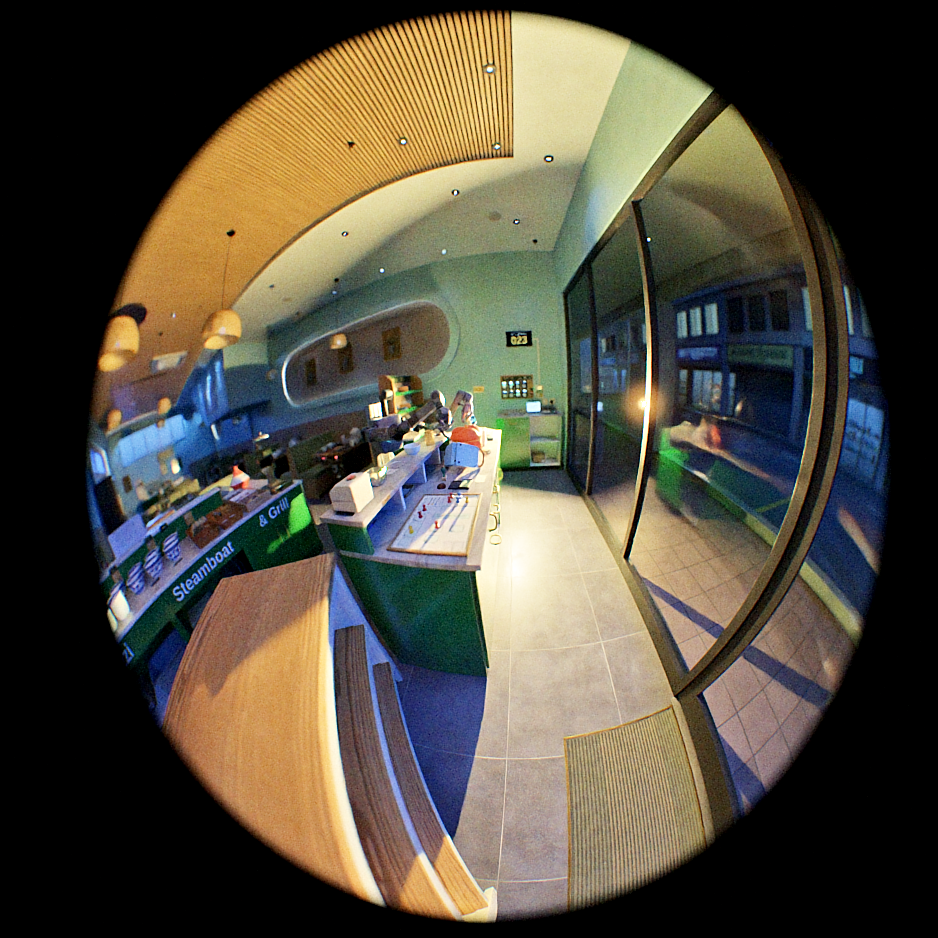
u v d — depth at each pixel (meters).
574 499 2.674
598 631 1.112
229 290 1.145
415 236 2.079
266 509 1.190
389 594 0.768
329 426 3.984
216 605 0.281
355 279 2.715
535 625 1.247
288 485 1.475
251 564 0.957
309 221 1.113
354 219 1.387
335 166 0.637
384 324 3.280
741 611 0.366
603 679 0.824
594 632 1.114
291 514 1.465
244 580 0.425
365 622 0.740
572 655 1.009
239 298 1.409
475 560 0.682
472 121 0.578
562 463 3.646
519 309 3.076
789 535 0.224
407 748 0.454
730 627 0.396
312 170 0.544
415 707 0.773
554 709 0.742
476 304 3.103
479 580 0.749
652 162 0.341
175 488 1.742
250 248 0.865
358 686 0.469
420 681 0.919
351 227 1.495
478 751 0.580
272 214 0.696
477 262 2.852
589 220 1.265
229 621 0.266
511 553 1.924
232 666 0.168
